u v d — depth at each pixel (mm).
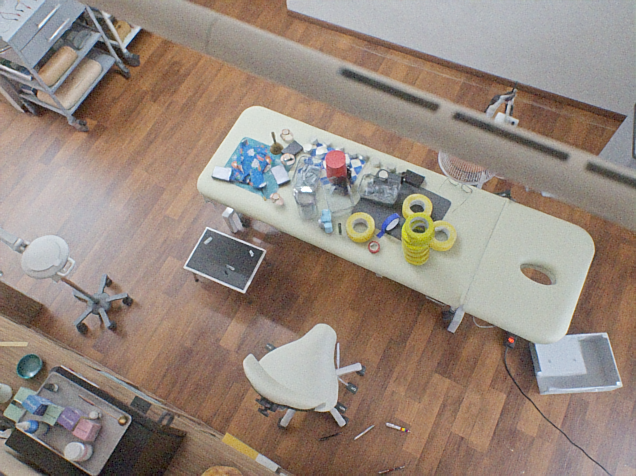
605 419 2763
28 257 2132
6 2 3168
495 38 3403
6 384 2275
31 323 3242
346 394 2917
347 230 2543
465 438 2778
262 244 3334
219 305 3190
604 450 2705
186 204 3500
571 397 2819
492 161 799
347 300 3138
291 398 2070
